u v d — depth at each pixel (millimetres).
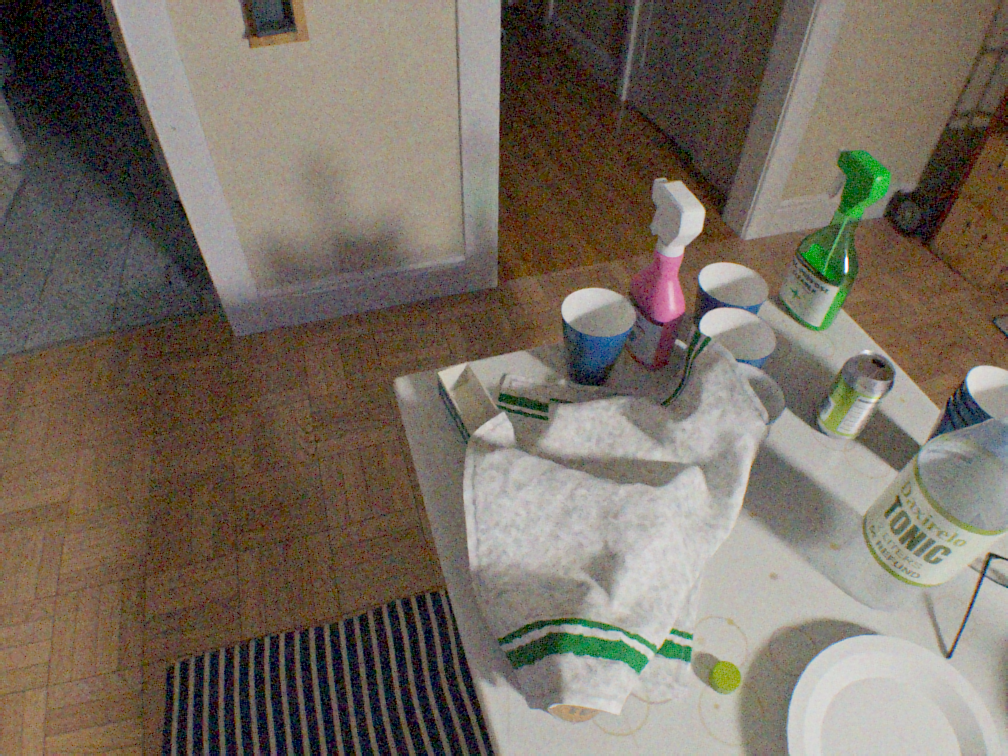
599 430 732
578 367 816
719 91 2517
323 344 1951
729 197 2433
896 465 769
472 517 595
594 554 571
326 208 1769
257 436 1693
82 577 1381
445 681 1252
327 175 1697
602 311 838
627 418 739
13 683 1193
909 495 542
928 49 2007
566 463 706
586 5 3491
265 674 1246
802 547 687
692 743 545
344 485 1590
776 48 1972
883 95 2107
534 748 542
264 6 1318
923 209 2341
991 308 2172
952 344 2023
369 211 1821
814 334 940
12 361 1872
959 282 2277
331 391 1814
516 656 543
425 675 1261
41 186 2660
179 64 1345
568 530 582
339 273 1946
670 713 564
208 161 1536
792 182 2291
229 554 1445
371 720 1197
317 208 1760
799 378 874
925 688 558
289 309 1963
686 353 786
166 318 2025
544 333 2009
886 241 2452
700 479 676
